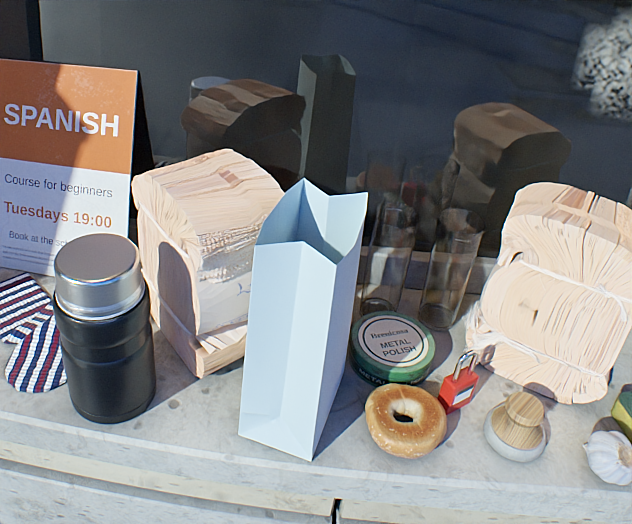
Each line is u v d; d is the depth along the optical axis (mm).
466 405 569
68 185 708
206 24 1677
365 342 612
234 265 540
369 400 544
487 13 2008
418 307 722
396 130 1747
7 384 548
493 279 583
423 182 2304
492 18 2013
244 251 539
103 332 467
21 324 616
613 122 1652
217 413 544
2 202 719
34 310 653
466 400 564
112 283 460
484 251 760
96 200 707
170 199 540
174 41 1709
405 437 500
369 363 583
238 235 526
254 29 1668
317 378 454
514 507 488
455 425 544
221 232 513
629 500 470
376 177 1817
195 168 591
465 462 502
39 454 633
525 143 2189
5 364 573
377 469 493
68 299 464
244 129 1800
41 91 700
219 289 541
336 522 625
